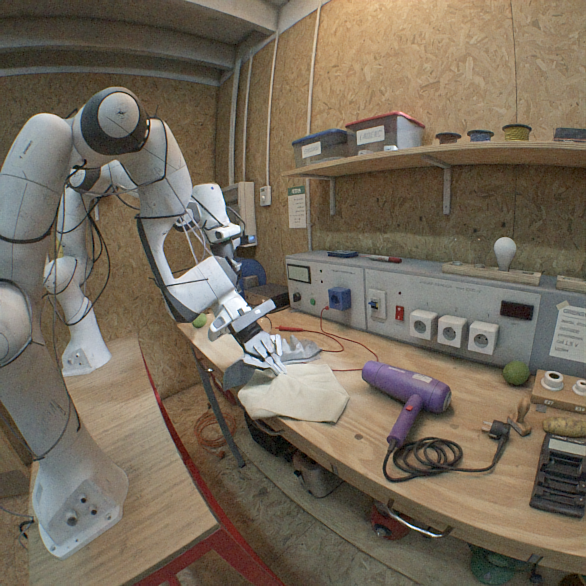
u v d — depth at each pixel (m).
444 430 0.502
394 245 1.035
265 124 1.260
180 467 0.325
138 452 0.316
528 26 0.586
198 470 1.016
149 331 1.400
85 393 0.392
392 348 0.833
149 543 0.174
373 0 0.776
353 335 0.912
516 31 0.609
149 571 0.140
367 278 0.869
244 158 1.381
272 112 1.211
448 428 0.507
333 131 0.817
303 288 1.052
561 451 0.389
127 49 0.648
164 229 0.368
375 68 0.872
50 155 0.122
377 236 1.063
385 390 0.580
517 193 0.773
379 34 0.818
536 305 0.633
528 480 0.373
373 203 1.034
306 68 1.029
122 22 0.520
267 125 1.228
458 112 0.785
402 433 0.434
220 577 0.557
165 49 0.854
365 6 0.800
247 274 1.306
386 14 0.776
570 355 0.617
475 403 0.582
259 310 0.565
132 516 0.197
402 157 0.737
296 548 0.789
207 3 0.655
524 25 0.590
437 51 0.747
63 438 0.148
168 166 0.325
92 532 0.127
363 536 0.779
